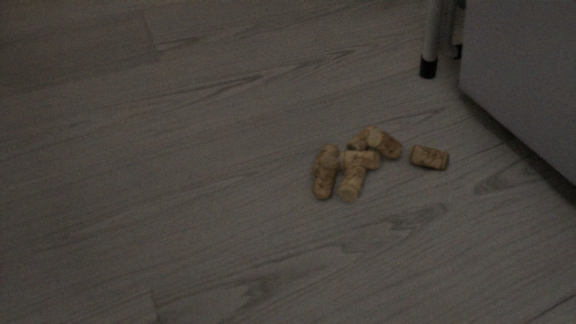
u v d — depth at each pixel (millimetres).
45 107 751
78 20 967
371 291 518
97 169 650
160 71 833
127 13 994
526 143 653
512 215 602
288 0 1054
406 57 883
